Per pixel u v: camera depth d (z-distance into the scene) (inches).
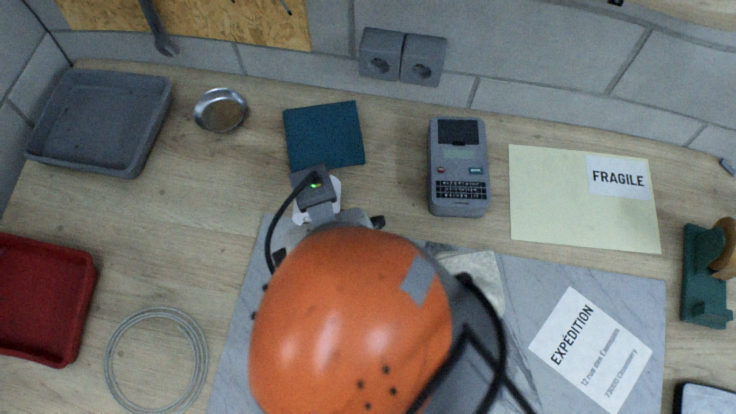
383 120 36.60
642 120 34.27
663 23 25.11
